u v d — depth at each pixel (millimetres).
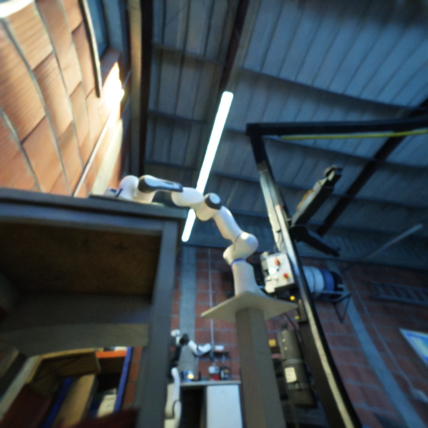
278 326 5265
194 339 4671
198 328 4817
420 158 6069
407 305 6573
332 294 5671
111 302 1074
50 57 1180
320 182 2102
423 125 4154
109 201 685
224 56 4059
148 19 3678
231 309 1168
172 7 3792
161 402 451
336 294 5599
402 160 6055
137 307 1088
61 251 815
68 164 1465
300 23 4056
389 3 4134
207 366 4449
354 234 7762
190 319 4866
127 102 3045
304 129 4030
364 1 4053
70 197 661
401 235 5214
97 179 2117
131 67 3073
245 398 995
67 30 1341
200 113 4830
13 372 1203
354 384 4984
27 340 1059
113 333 1127
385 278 6983
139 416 437
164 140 5138
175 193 1348
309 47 4282
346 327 5678
